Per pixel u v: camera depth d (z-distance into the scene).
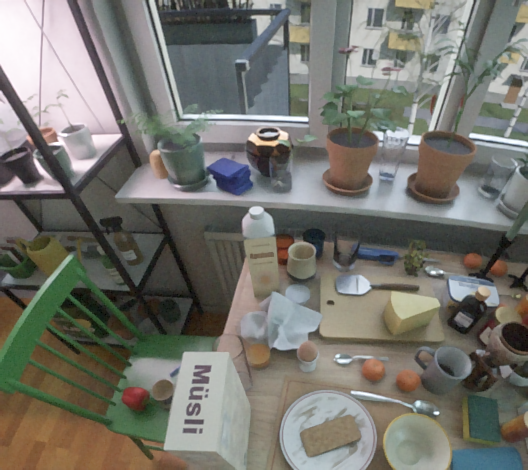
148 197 0.873
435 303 0.702
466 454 0.599
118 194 0.883
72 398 1.446
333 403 0.649
